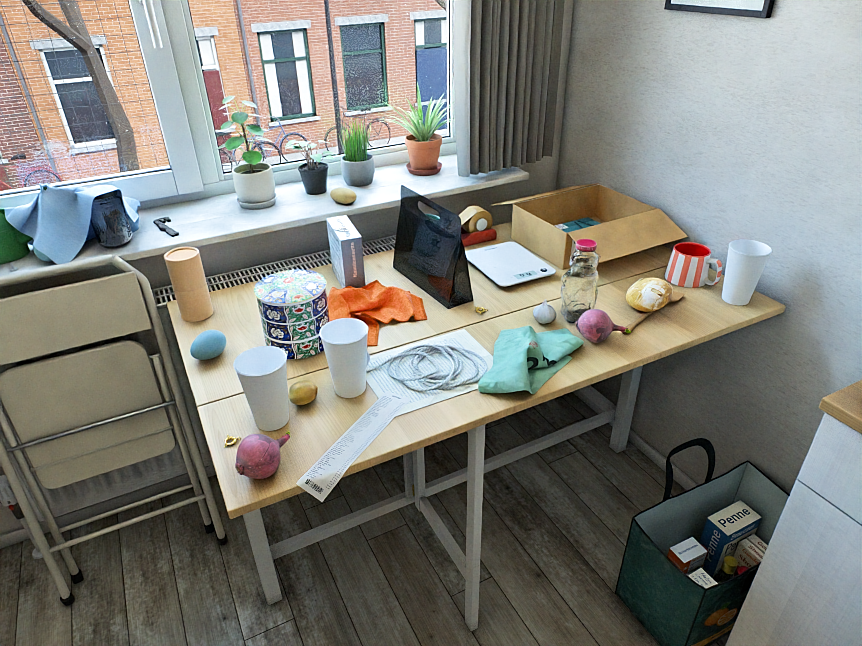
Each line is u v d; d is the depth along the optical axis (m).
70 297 1.396
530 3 1.660
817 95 1.257
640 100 1.678
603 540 1.760
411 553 1.738
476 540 1.348
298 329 1.238
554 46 1.792
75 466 1.552
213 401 1.172
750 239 1.486
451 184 1.805
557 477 1.971
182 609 1.607
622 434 2.014
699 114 1.522
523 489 1.932
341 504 1.897
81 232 1.427
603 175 1.887
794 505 1.057
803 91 1.280
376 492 1.936
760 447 1.623
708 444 1.536
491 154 1.823
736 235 1.518
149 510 1.895
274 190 1.691
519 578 1.662
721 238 1.560
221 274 1.671
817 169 1.297
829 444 0.967
